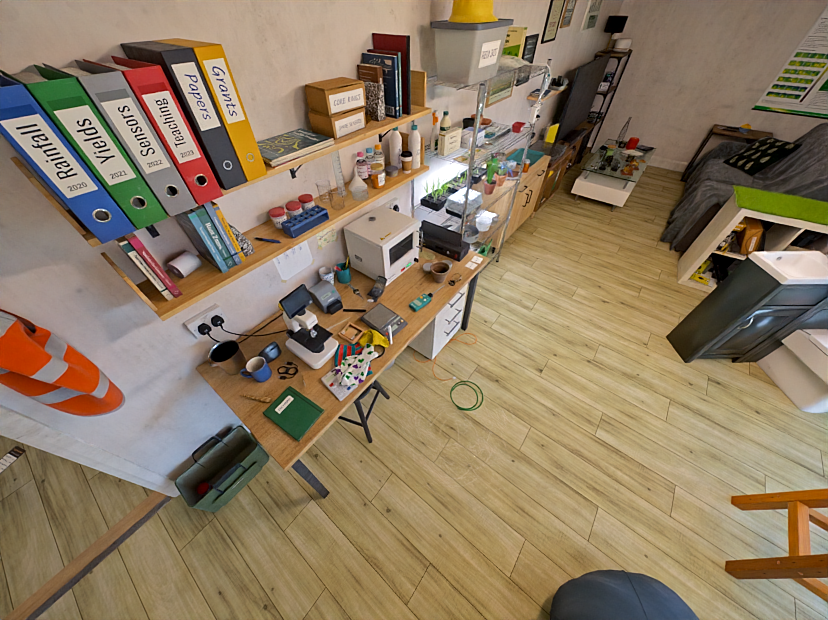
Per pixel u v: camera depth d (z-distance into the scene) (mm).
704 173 3580
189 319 1298
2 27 670
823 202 2304
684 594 1404
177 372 1370
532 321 2557
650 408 2022
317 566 1484
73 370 922
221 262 1099
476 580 1443
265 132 1204
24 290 878
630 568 1468
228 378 1369
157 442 1451
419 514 1626
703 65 3872
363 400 2080
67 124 622
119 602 1402
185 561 1501
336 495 1691
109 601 1405
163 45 767
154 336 1221
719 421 1958
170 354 1307
